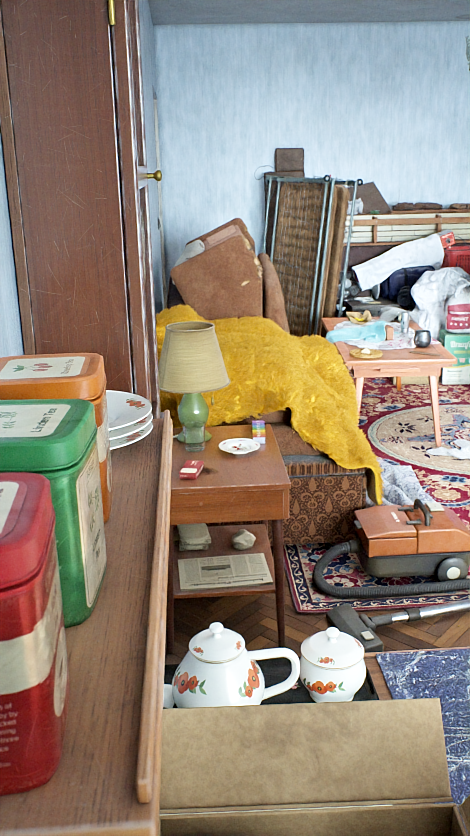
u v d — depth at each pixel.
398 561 2.889
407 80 6.611
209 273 3.956
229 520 2.422
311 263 5.791
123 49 0.799
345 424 3.387
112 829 0.316
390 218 6.503
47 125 0.816
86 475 0.454
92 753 0.354
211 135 6.636
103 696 0.393
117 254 0.859
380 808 0.699
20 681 0.318
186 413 2.716
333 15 6.132
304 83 6.564
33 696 0.323
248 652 1.100
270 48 6.466
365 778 0.713
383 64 6.561
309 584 2.950
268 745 0.722
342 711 0.733
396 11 6.027
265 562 2.703
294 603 2.821
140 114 1.046
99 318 0.879
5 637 0.310
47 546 0.340
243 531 2.815
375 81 6.596
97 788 0.334
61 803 0.327
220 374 2.664
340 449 3.015
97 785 0.336
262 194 6.807
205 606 2.829
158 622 0.437
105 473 0.577
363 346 4.466
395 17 6.275
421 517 2.962
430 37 6.524
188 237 6.873
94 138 0.823
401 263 6.246
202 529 2.859
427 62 6.580
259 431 2.775
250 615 2.766
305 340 3.990
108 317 0.879
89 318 0.878
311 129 6.676
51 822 0.317
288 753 0.720
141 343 0.890
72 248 0.854
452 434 4.535
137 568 0.518
